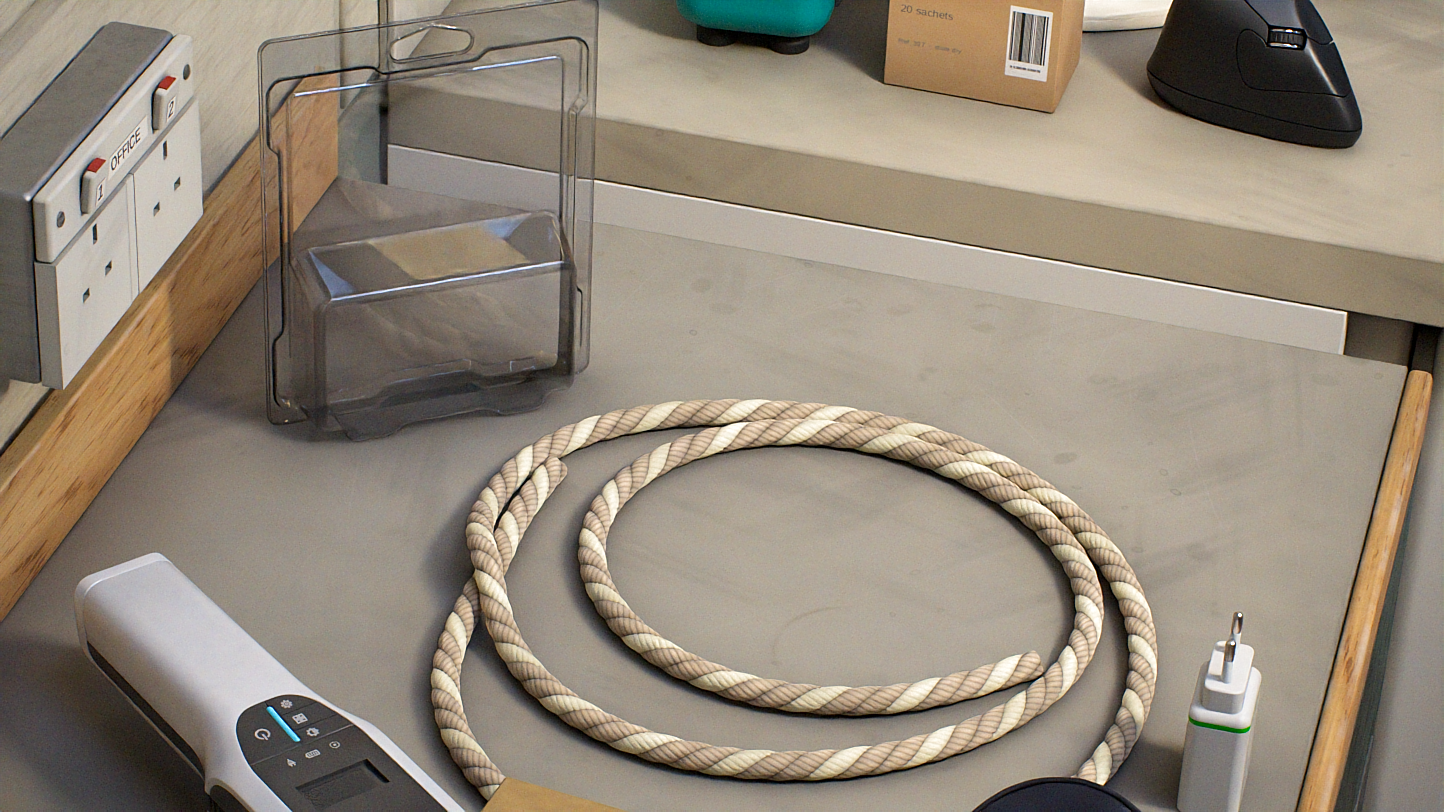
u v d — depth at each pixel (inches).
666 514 66.50
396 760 57.04
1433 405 77.54
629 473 66.72
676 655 62.43
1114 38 81.70
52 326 60.75
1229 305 76.34
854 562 65.53
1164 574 65.56
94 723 61.13
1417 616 80.05
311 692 58.26
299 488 66.75
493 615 62.93
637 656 63.11
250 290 72.07
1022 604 64.70
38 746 60.60
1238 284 76.05
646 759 60.76
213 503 66.28
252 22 71.42
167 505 66.18
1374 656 67.97
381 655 62.88
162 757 60.49
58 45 62.85
